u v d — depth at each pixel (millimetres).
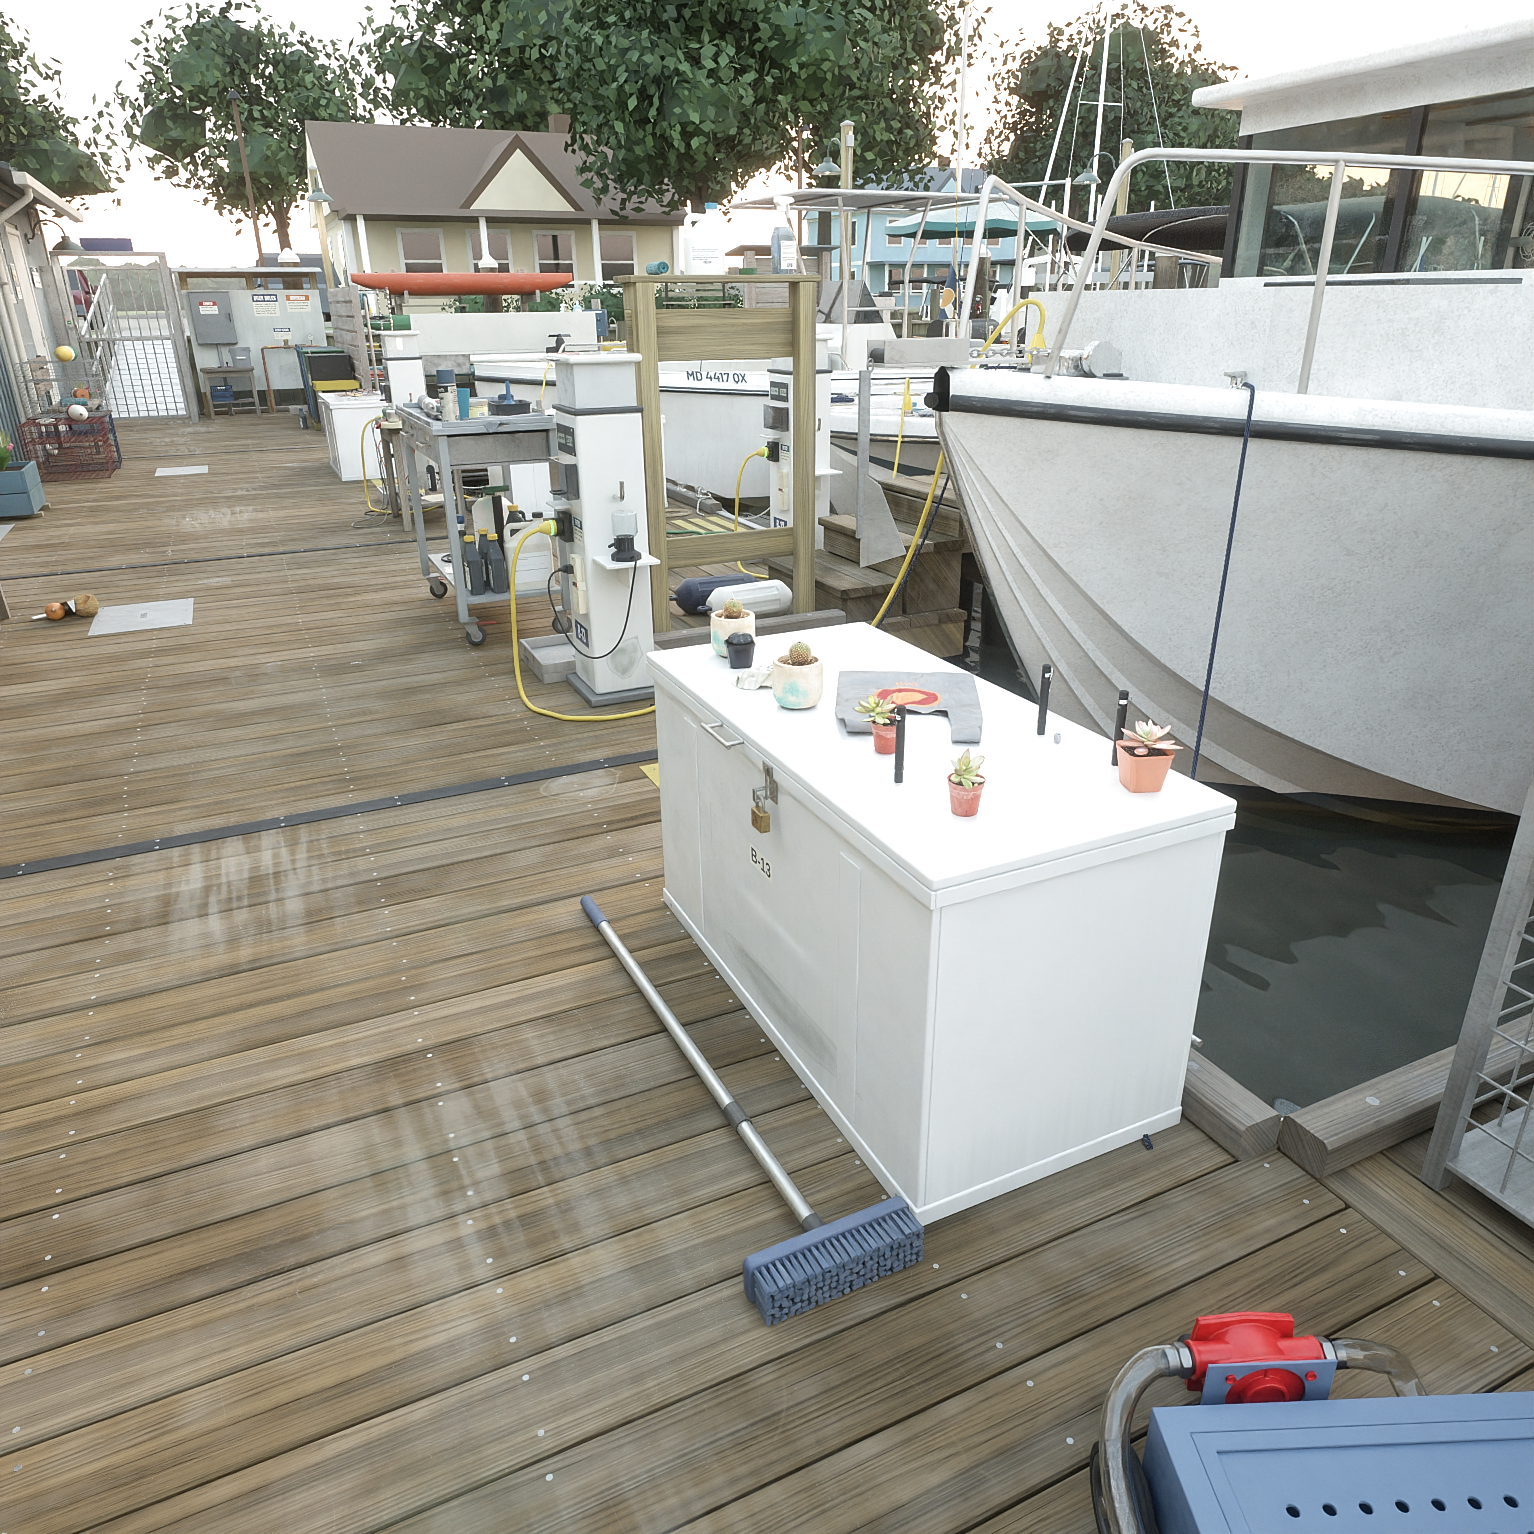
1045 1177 1726
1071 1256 1583
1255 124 4207
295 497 8021
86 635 4670
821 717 1936
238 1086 1950
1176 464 2742
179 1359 1444
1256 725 3165
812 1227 1576
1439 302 2643
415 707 3784
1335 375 2702
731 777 2008
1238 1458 1121
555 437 4285
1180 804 1587
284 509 7543
